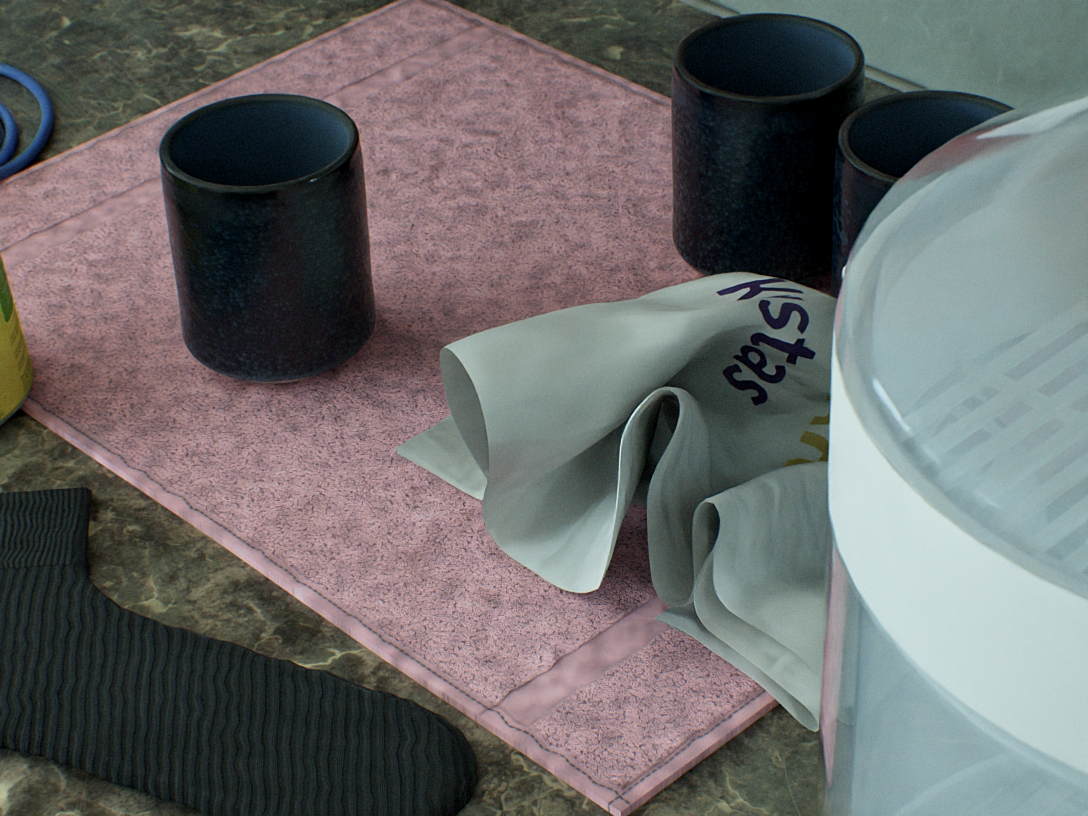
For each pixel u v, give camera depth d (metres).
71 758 0.856
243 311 1.004
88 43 1.302
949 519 0.506
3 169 1.182
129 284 1.104
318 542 0.952
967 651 0.516
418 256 1.115
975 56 1.196
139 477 0.989
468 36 1.286
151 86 1.261
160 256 1.122
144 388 1.039
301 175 1.052
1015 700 0.510
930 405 0.621
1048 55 1.163
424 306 1.082
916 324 0.614
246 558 0.948
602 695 0.877
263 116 1.038
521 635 0.904
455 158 1.185
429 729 0.861
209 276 1.000
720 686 0.879
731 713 0.867
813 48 1.078
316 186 0.981
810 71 1.085
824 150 1.036
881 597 0.541
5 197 1.169
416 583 0.930
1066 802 0.745
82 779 0.857
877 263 0.591
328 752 0.853
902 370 0.615
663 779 0.842
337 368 1.045
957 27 1.196
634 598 0.919
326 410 1.022
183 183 0.982
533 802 0.841
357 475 0.985
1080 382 0.627
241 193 0.973
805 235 1.055
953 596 0.513
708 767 0.852
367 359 1.050
